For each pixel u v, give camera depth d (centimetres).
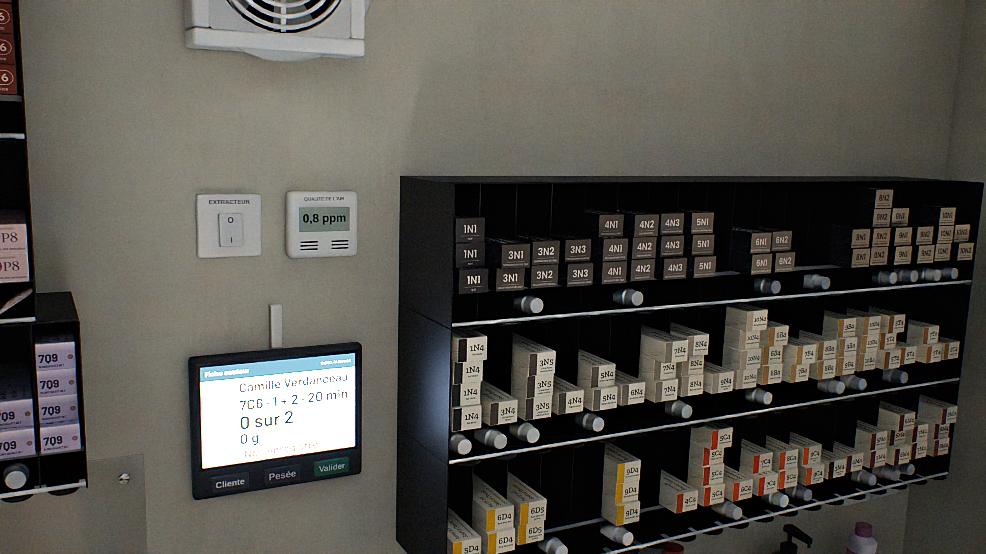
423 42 127.4
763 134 160.5
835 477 157.5
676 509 140.5
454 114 131.5
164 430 119.3
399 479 135.7
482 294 132.7
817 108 165.7
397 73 126.3
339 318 128.3
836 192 157.6
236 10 112.5
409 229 126.8
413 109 128.4
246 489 122.9
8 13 88.4
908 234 156.1
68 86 107.2
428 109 129.4
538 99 137.7
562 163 141.7
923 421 170.8
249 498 126.4
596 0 139.7
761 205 150.7
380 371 132.7
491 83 133.5
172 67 112.3
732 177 153.6
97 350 113.7
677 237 132.8
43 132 106.8
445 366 118.2
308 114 121.4
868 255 151.3
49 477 100.0
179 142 114.2
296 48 113.1
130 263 113.8
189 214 116.2
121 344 114.9
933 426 169.0
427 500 126.2
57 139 107.6
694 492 141.8
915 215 162.9
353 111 124.2
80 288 111.5
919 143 180.6
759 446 153.2
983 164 178.6
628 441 140.3
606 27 141.3
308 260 124.7
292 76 119.5
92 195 110.4
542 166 140.0
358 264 128.3
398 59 126.1
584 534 142.1
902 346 162.4
